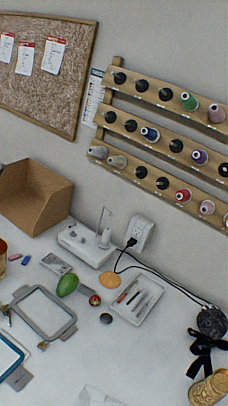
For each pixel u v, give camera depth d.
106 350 0.712
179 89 0.702
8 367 0.601
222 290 0.893
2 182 1.089
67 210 1.125
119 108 0.859
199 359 0.734
